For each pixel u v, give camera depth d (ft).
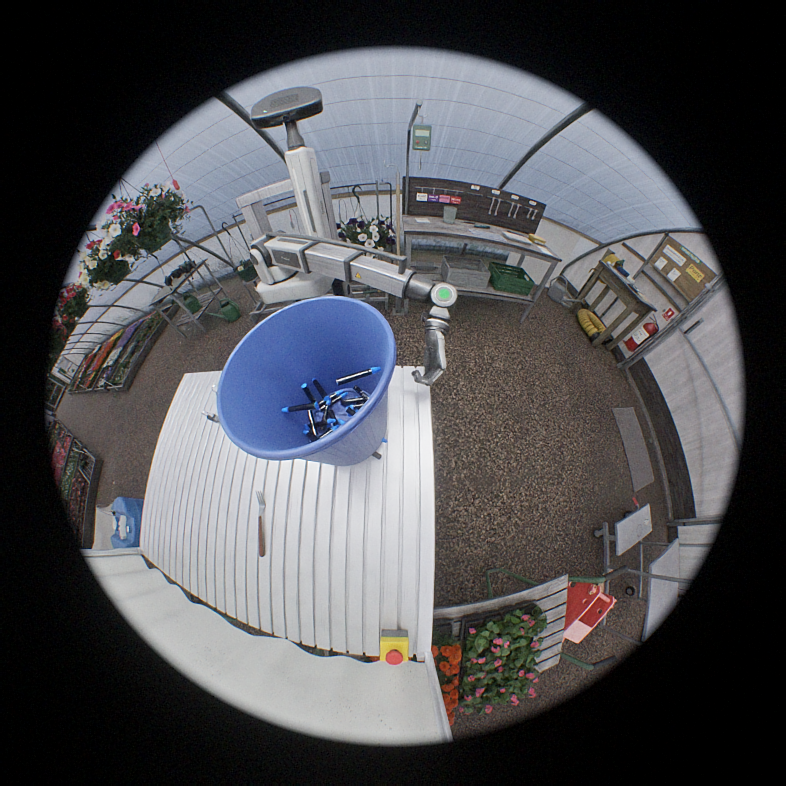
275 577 1.101
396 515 1.417
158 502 1.228
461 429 4.191
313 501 1.456
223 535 1.217
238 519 1.315
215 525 1.250
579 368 5.033
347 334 1.309
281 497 1.454
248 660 0.445
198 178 1.830
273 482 1.512
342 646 0.824
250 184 3.029
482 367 4.969
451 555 2.979
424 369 1.723
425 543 1.304
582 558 2.513
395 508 1.444
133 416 4.202
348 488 1.518
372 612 1.013
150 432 3.948
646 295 3.342
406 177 3.243
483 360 5.079
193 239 4.399
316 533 1.359
